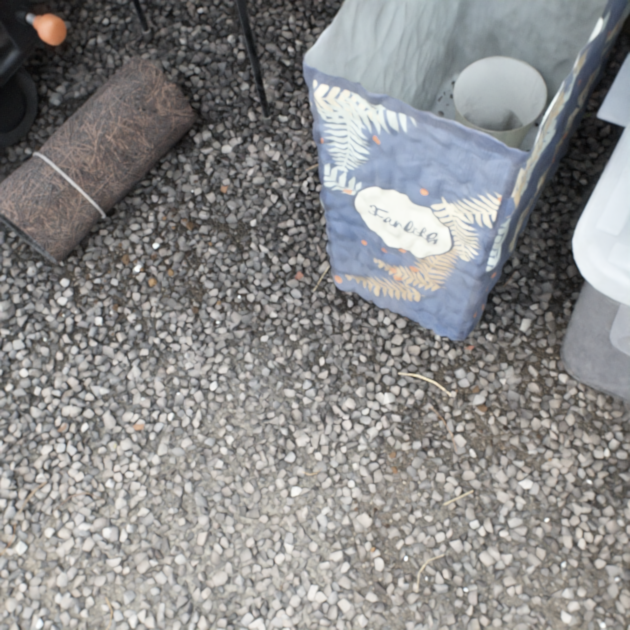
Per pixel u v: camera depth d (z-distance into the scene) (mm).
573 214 978
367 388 908
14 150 1075
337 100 600
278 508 863
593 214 592
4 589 854
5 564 861
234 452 892
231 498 873
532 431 877
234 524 861
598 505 843
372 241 795
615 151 611
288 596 826
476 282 751
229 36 1121
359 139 635
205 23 1141
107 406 925
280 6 1144
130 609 835
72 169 926
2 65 952
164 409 914
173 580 838
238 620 822
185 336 949
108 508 879
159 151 992
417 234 725
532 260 960
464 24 989
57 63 1130
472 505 848
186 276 982
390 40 751
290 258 986
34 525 874
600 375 828
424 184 638
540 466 861
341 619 813
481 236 664
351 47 654
